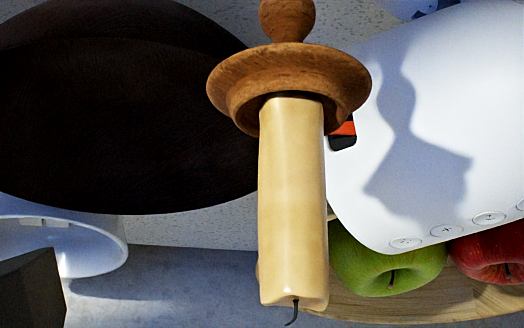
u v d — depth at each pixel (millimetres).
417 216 317
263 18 239
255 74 220
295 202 211
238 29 448
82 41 451
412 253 528
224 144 498
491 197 303
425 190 308
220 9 432
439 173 303
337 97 222
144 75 481
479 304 641
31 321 112
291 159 216
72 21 367
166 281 717
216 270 728
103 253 605
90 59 466
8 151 488
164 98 502
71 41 450
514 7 300
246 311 718
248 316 717
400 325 736
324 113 235
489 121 290
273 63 218
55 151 504
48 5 389
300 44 215
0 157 485
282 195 213
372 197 318
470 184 301
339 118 232
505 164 293
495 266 554
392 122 307
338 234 544
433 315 647
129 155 515
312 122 222
